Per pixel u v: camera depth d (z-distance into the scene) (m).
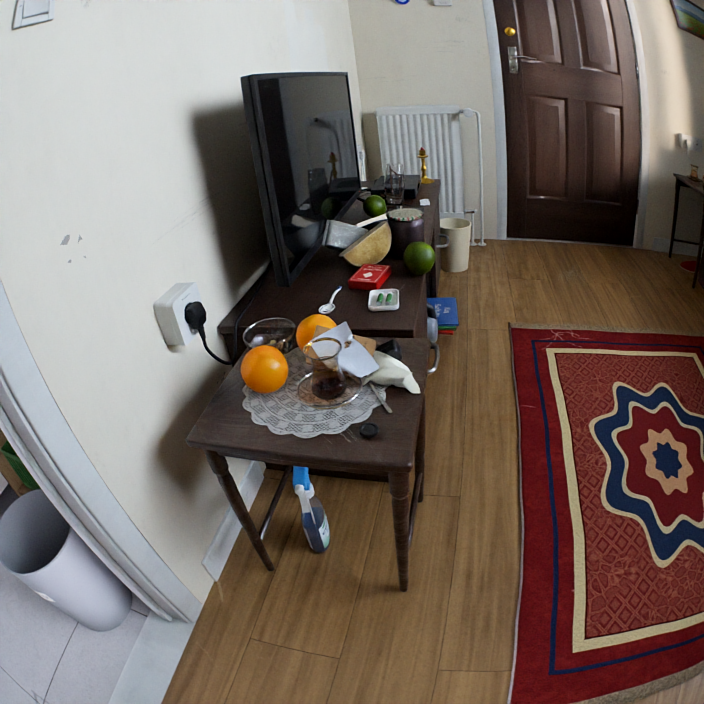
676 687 0.406
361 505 1.028
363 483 1.085
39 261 0.451
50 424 0.478
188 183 0.767
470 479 1.049
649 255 2.027
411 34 1.790
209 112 0.800
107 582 0.730
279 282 0.888
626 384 1.228
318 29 1.378
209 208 0.850
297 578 0.872
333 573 0.877
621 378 1.256
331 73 1.078
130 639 0.723
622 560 0.754
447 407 1.280
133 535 0.630
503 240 2.305
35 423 0.454
